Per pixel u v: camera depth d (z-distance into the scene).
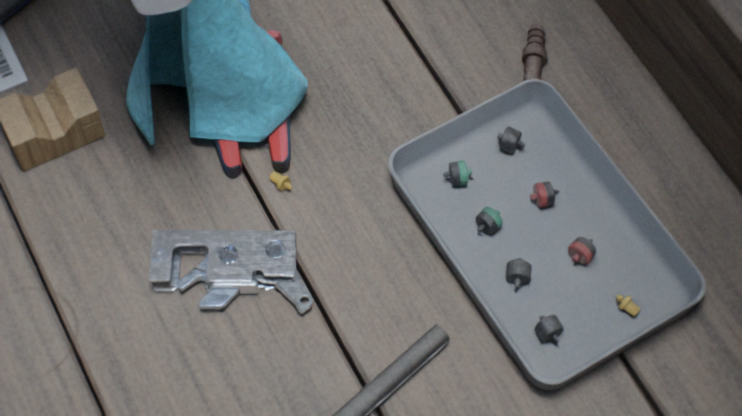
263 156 1.131
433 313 1.060
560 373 1.032
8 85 1.165
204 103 1.098
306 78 1.169
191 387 1.031
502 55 1.180
